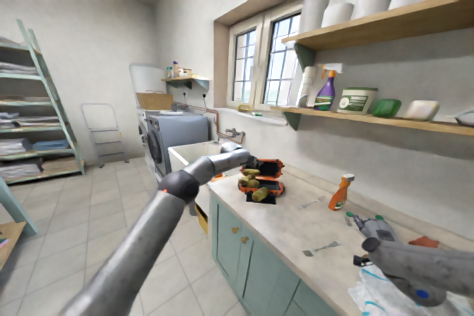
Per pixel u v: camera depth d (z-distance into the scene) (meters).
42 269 1.174
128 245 0.276
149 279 1.157
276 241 0.599
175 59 2.298
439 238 0.639
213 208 0.998
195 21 1.678
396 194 0.726
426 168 0.637
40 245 1.346
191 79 1.776
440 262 0.238
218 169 0.437
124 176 2.486
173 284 1.137
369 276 0.487
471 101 0.525
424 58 0.579
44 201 1.849
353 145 0.815
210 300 1.062
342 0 0.720
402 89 0.639
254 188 0.860
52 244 1.361
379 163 0.749
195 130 1.757
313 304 0.521
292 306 0.608
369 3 0.538
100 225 1.579
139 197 2.027
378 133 0.727
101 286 0.244
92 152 2.723
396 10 0.456
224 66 1.685
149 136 1.843
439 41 0.547
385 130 0.706
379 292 0.430
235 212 0.750
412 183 0.678
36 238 1.404
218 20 1.446
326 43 0.712
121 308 0.246
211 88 1.730
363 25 0.527
